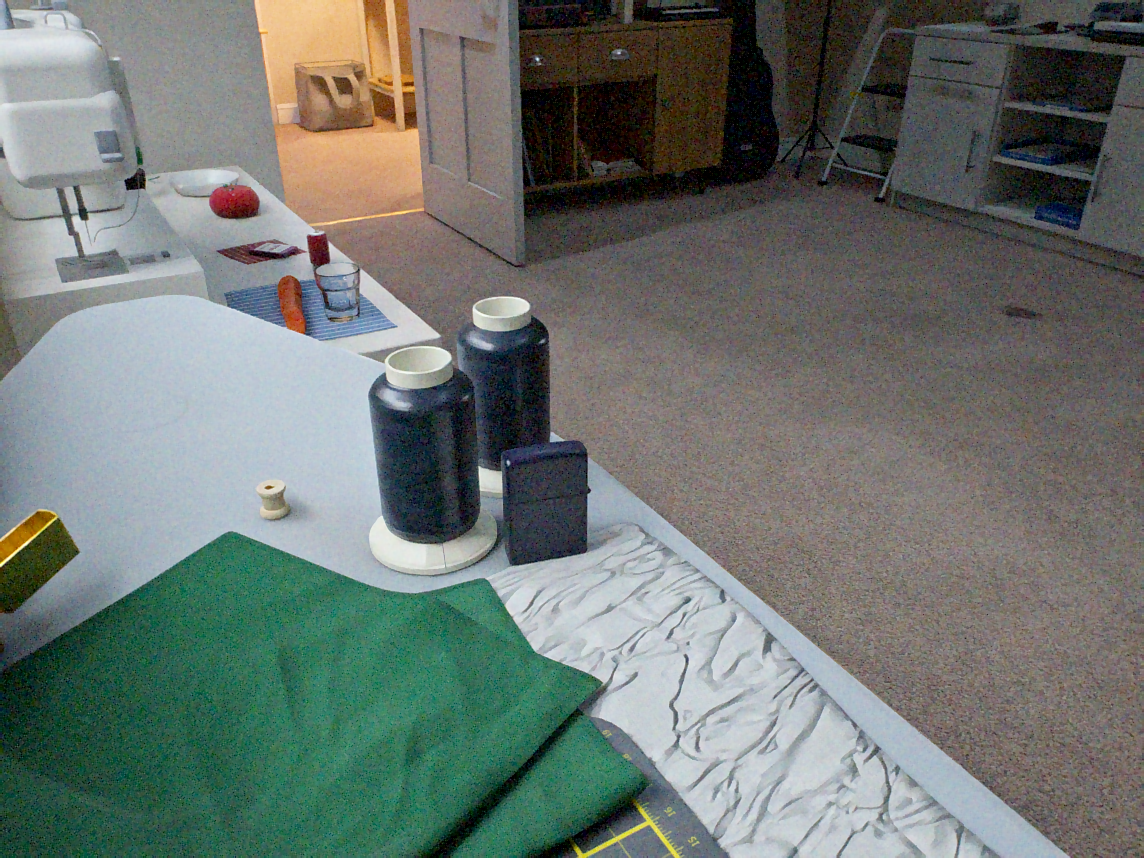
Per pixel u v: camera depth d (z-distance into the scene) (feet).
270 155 6.021
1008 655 5.406
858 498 6.887
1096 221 11.385
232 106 5.790
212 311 2.324
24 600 1.241
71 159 2.748
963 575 6.069
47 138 2.697
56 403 1.874
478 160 11.899
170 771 1.046
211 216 4.645
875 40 15.529
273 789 1.002
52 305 2.876
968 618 5.693
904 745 1.088
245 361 2.055
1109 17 11.376
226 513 1.521
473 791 0.964
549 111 13.502
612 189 15.086
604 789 0.976
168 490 1.584
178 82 5.589
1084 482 7.084
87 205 3.623
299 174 16.010
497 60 10.695
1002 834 0.983
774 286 10.976
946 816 0.996
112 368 2.023
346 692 1.142
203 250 4.155
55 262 3.115
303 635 1.246
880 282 11.084
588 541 1.440
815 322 9.968
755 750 1.074
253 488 1.588
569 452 1.320
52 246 3.276
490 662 1.185
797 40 16.062
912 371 8.858
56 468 1.649
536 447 1.325
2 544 1.240
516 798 0.986
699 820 0.992
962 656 5.397
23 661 1.211
